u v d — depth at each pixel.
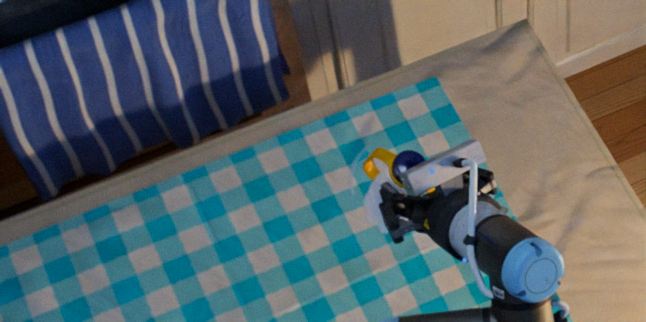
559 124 2.193
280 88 2.356
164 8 2.090
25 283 2.011
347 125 2.176
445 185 1.581
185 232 2.065
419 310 2.012
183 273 2.030
